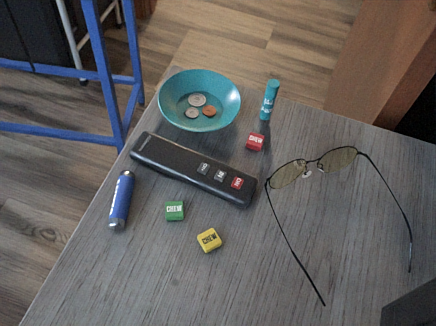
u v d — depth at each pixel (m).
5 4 0.838
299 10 1.944
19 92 1.530
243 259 0.445
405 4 0.694
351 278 0.444
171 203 0.463
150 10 1.814
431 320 0.281
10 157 1.377
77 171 1.371
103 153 1.418
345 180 0.512
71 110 1.506
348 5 1.999
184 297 0.418
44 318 0.396
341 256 0.457
